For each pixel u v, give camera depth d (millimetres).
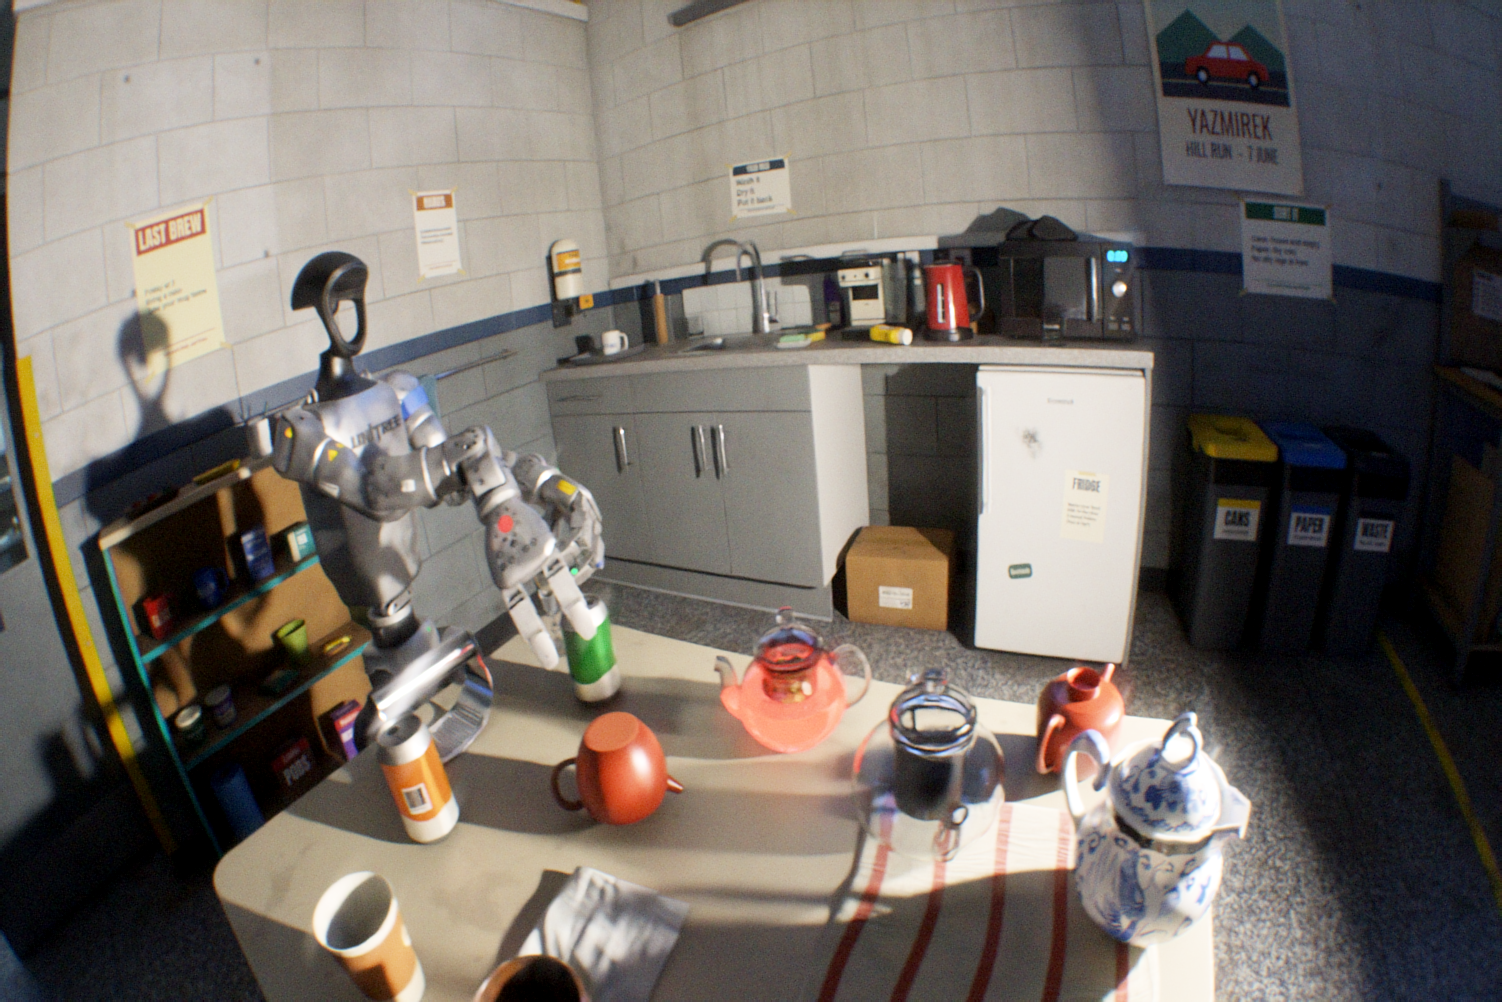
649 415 2560
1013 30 1894
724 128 2616
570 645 758
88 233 971
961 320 1937
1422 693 1145
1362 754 1110
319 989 390
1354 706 1273
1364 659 1417
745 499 2434
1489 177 869
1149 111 1726
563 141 2773
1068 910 417
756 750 681
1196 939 346
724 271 2830
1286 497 1506
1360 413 1530
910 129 2226
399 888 514
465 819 609
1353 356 1503
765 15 2354
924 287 2395
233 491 1538
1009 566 1926
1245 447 1552
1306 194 1462
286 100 1530
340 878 517
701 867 539
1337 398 1582
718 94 2578
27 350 830
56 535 961
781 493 2344
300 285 760
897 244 2364
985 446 1867
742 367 2279
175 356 1320
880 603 2358
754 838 565
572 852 566
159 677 1278
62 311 930
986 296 2276
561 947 458
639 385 2544
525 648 941
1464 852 642
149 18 972
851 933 452
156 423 1279
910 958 420
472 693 790
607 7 2707
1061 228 1768
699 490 2536
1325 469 1392
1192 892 320
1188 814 325
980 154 2119
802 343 2173
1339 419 1594
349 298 821
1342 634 1463
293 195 1634
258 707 1458
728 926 477
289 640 1622
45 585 1044
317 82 1624
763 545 2451
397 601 931
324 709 1852
